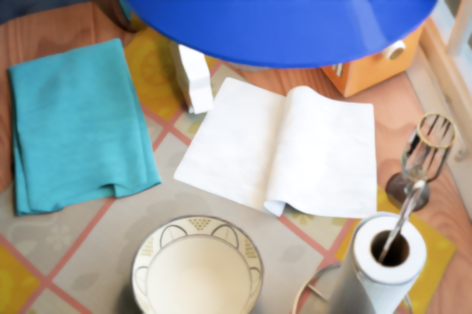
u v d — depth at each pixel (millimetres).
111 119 988
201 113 1006
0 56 1069
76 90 1010
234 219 918
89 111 996
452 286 865
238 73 1046
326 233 907
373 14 463
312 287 859
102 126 982
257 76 1043
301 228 911
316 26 455
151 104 1015
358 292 652
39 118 990
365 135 985
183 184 945
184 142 981
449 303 853
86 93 1009
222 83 1034
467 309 848
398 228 622
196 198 934
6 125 998
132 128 976
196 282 855
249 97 1016
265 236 905
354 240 649
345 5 457
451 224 913
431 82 1059
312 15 454
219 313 829
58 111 994
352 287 662
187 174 949
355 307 686
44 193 924
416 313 841
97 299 858
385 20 465
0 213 919
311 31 455
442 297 858
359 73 970
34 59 1064
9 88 1034
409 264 631
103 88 1019
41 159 949
